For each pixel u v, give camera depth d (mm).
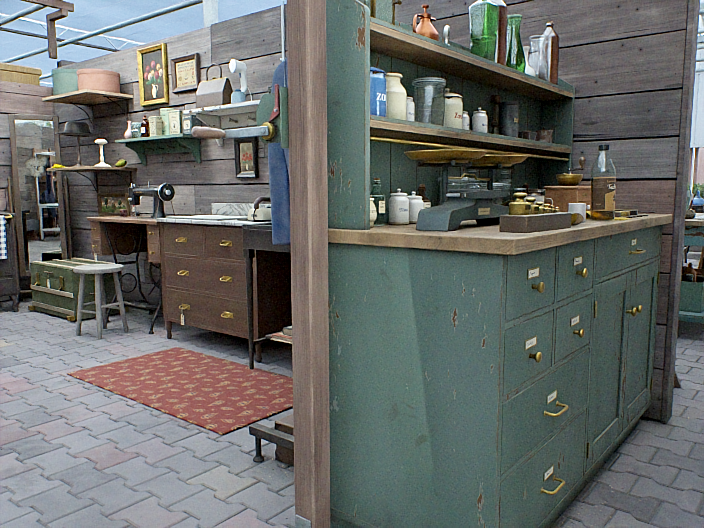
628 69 2470
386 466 1518
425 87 1901
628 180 2585
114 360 3492
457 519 1401
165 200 4154
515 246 1234
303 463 1548
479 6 2846
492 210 1623
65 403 2788
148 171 4689
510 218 1388
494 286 1281
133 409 2707
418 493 1464
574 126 2628
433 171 1978
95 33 6478
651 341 2411
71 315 4502
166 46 4384
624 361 2106
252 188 3964
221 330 3599
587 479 2007
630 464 2154
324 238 1494
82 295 4063
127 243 4590
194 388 2970
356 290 1520
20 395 2899
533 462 1495
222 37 3995
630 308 2112
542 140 2468
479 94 2182
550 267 1479
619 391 2095
